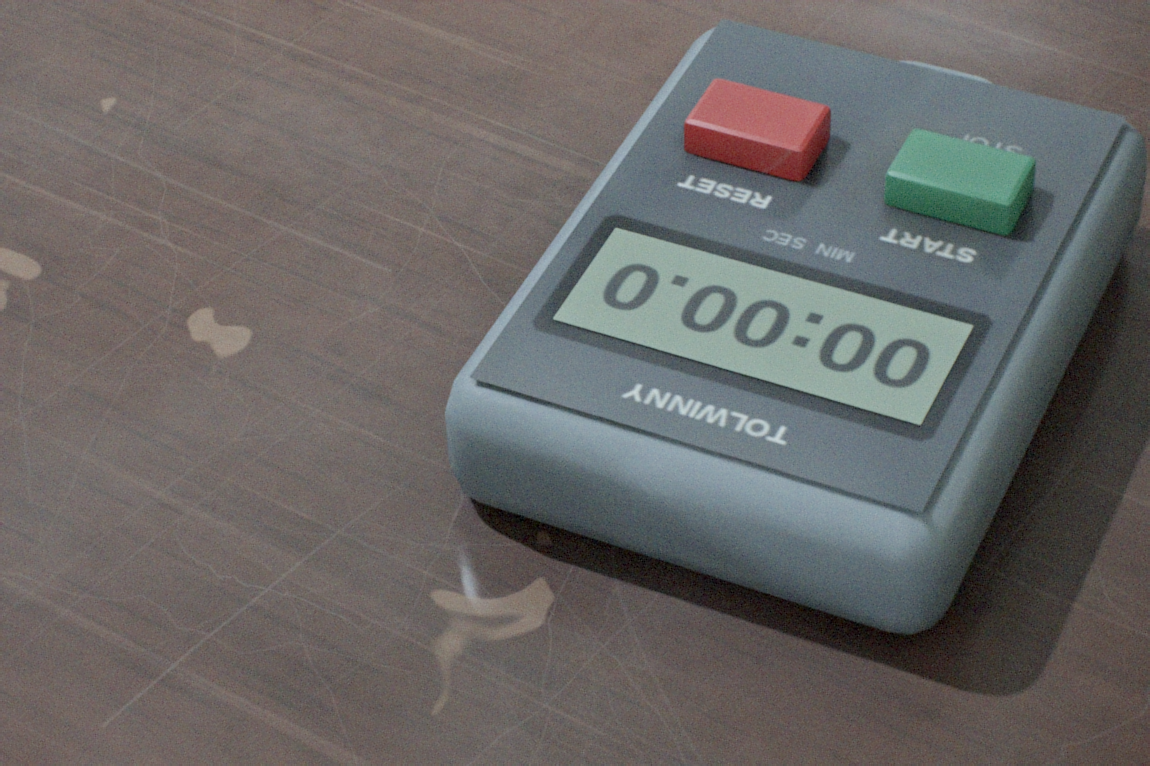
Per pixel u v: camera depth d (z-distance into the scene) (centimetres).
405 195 40.7
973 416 33.9
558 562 35.3
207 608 35.0
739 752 33.0
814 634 34.2
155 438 37.3
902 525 32.8
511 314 35.7
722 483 33.5
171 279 39.6
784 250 36.2
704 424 33.9
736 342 34.9
